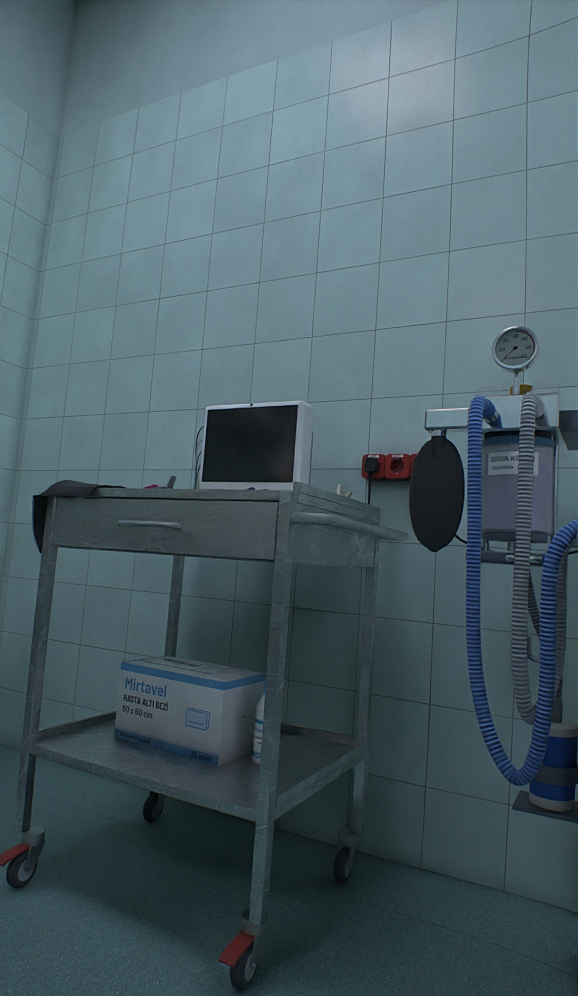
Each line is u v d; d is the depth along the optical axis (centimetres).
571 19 164.6
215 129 217.0
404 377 173.2
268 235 200.6
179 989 105.0
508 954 121.3
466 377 165.2
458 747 154.3
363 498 174.0
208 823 173.2
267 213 201.9
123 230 231.0
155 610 201.8
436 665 159.2
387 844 158.9
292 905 133.7
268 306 197.0
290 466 153.7
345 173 190.4
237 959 102.1
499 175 168.1
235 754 136.5
